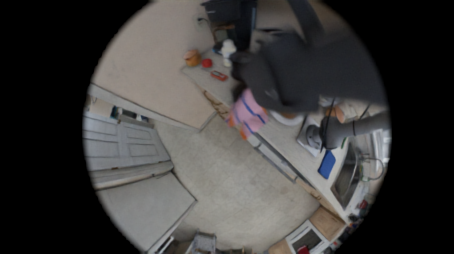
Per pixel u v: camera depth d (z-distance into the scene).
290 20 0.138
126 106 0.191
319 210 0.715
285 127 0.299
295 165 0.275
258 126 0.304
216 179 1.128
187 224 0.933
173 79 0.404
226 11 0.114
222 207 1.033
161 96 0.408
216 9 0.098
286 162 0.359
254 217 0.963
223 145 1.209
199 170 1.162
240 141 1.205
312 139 0.252
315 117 0.297
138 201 0.270
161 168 0.885
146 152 0.772
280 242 0.658
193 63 0.348
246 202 1.036
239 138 1.213
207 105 0.984
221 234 0.882
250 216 0.973
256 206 1.010
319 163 0.260
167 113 0.550
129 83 0.152
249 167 1.137
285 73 0.055
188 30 0.202
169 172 1.085
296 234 0.603
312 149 0.263
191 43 0.293
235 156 1.174
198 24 0.199
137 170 0.473
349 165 0.271
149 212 0.287
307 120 0.285
